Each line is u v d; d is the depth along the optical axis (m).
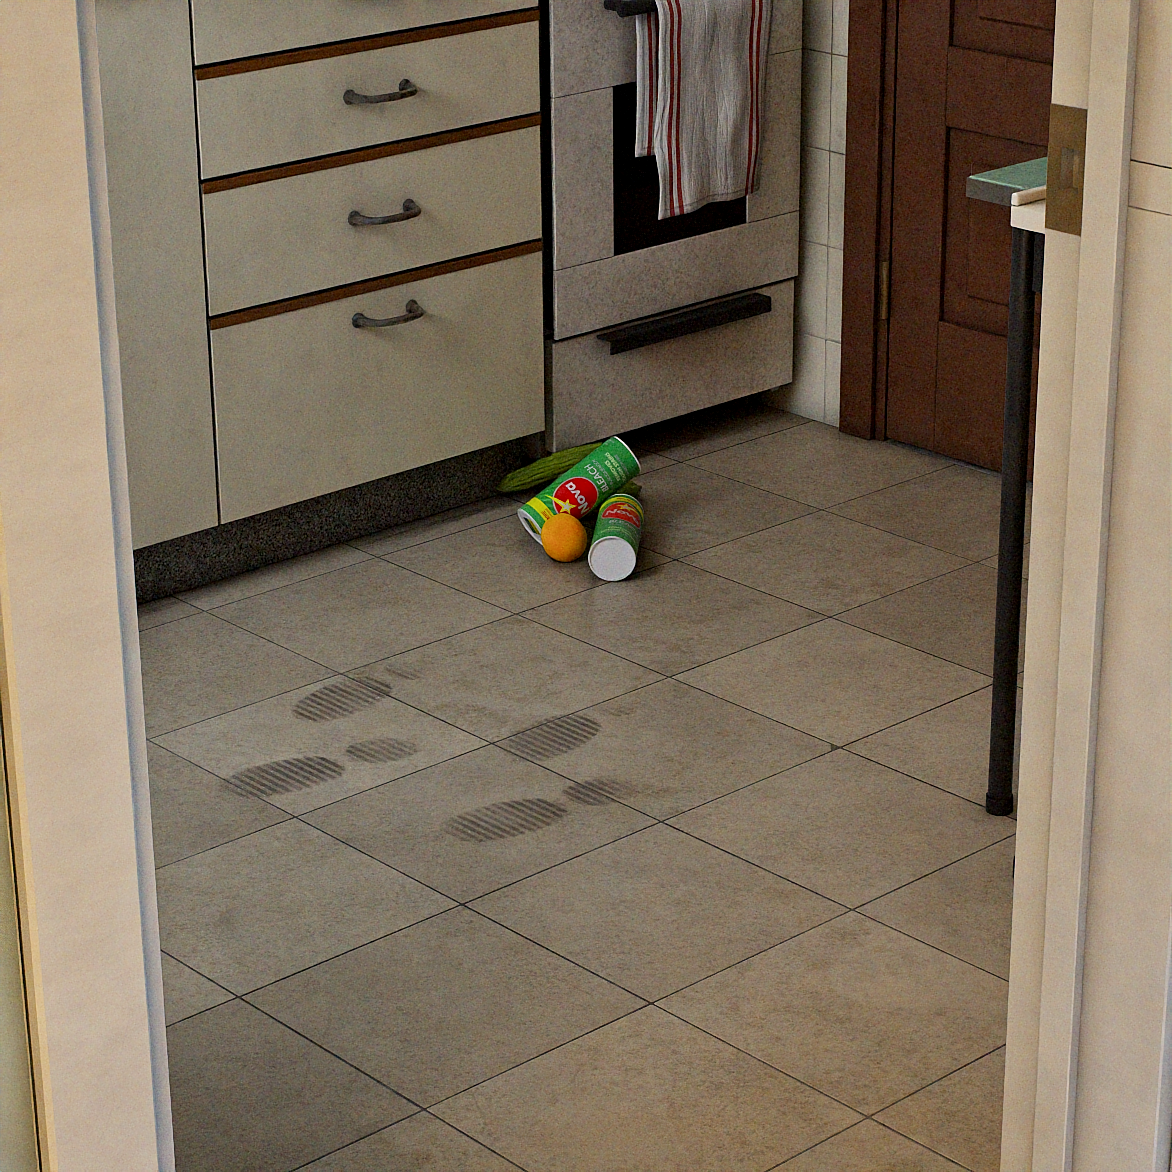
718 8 4.353
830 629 3.985
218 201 3.932
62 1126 1.557
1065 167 2.161
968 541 4.291
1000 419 4.517
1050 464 2.237
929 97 4.460
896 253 4.590
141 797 1.552
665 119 4.343
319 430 4.152
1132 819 2.265
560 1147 2.797
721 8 4.357
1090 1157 2.390
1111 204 2.116
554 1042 2.978
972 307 4.518
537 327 4.381
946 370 4.574
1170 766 2.223
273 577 4.184
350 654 3.920
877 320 4.653
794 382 4.829
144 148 3.831
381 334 4.182
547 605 4.075
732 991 3.071
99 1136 1.576
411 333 4.219
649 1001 3.054
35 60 1.376
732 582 4.149
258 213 3.982
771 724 3.697
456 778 3.559
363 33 4.021
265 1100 2.881
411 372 4.239
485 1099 2.878
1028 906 2.371
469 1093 2.889
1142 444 2.166
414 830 3.429
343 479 4.206
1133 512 2.188
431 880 3.311
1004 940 3.168
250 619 4.038
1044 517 2.254
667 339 4.535
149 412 3.947
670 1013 3.030
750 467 4.603
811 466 4.604
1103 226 2.127
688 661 3.887
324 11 3.967
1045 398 2.224
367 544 4.303
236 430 4.054
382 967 3.126
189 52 3.839
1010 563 3.338
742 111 4.439
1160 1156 2.343
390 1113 2.856
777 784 3.535
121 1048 1.570
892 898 3.260
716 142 4.424
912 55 4.464
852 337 4.683
